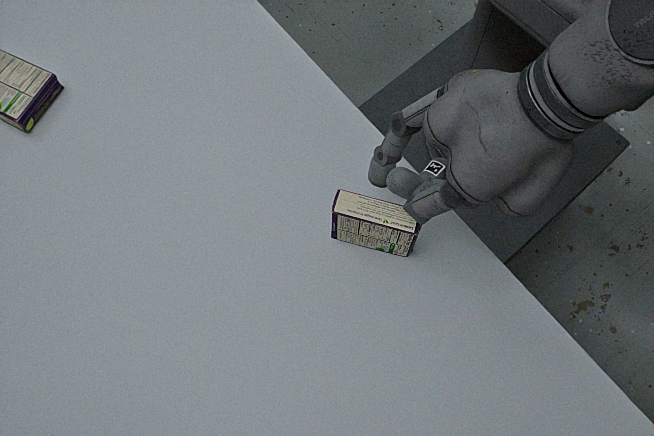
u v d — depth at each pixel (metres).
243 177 0.648
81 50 0.714
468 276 0.604
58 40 0.720
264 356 0.576
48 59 0.709
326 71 1.672
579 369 0.568
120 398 0.562
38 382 0.569
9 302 0.598
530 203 0.421
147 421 0.554
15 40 0.720
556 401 0.558
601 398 0.558
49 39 0.720
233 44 0.715
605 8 0.319
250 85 0.693
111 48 0.714
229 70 0.701
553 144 0.396
